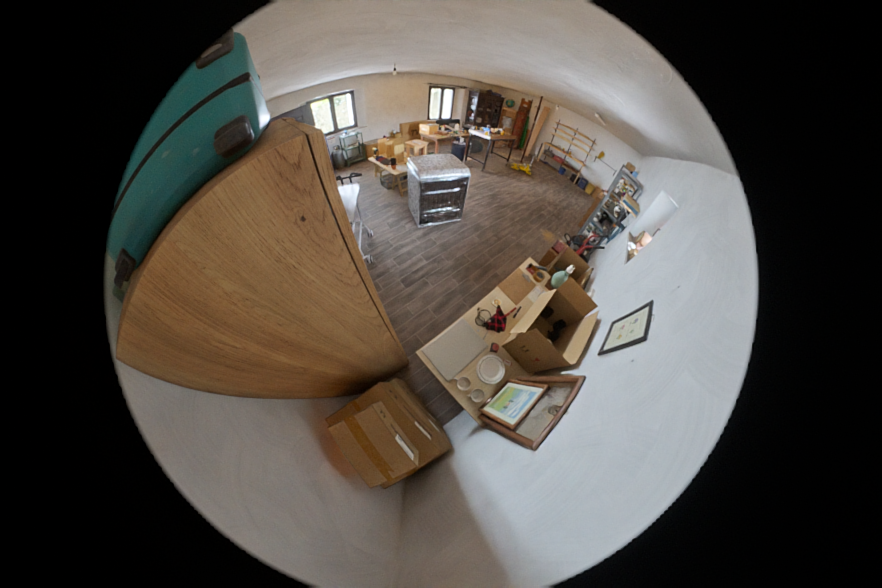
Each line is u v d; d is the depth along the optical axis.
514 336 1.113
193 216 0.078
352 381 0.952
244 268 0.172
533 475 0.329
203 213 0.088
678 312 0.249
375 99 3.160
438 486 0.571
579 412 0.448
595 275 1.588
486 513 0.264
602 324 0.802
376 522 0.282
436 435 0.884
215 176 0.108
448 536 0.207
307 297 0.302
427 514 0.369
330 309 0.376
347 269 0.330
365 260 2.518
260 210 0.147
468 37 0.413
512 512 0.220
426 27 0.320
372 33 0.332
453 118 5.158
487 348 1.235
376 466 0.443
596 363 0.598
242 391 0.299
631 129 0.837
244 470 0.128
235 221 0.128
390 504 0.446
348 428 0.512
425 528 0.279
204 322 0.145
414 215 2.855
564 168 4.891
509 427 0.669
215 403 0.195
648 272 0.580
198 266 0.109
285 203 0.167
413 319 2.130
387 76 2.711
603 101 0.629
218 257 0.131
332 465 0.446
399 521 0.350
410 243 2.710
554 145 4.625
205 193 0.081
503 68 1.088
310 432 0.510
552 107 3.659
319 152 0.154
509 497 0.292
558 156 4.782
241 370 0.263
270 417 0.375
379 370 1.182
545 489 0.239
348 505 0.296
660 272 0.461
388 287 2.323
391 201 3.235
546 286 1.507
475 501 0.352
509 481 0.369
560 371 0.853
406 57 1.049
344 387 0.944
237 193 0.112
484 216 3.146
